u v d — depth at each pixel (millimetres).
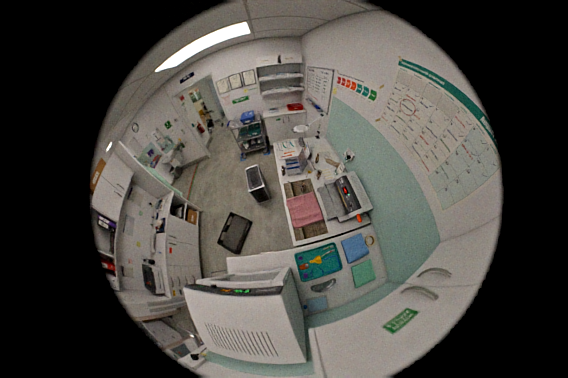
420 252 383
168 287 508
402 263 525
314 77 1095
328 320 456
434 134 229
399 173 541
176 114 1199
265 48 834
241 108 1845
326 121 1332
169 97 789
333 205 962
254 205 1978
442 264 127
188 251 1193
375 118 589
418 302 89
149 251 646
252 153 2592
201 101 4302
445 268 100
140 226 607
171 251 855
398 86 282
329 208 951
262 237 1724
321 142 1413
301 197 1038
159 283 440
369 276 680
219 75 1034
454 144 135
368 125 680
